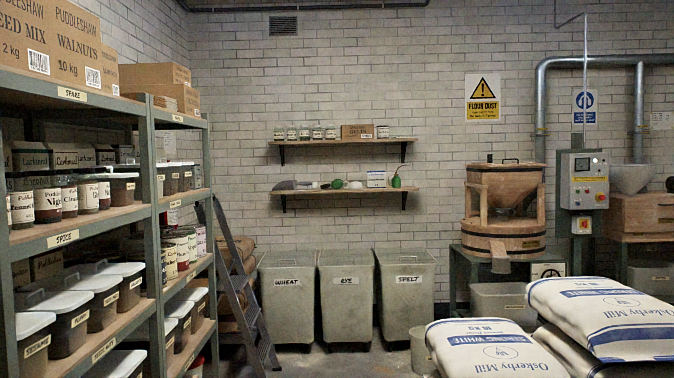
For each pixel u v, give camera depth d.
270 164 4.127
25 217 1.234
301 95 4.087
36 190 1.311
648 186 4.143
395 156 4.123
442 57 4.066
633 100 4.092
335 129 4.107
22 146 1.521
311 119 4.101
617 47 4.062
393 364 3.460
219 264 2.939
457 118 4.101
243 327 2.966
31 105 1.754
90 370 1.744
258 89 4.083
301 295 3.568
